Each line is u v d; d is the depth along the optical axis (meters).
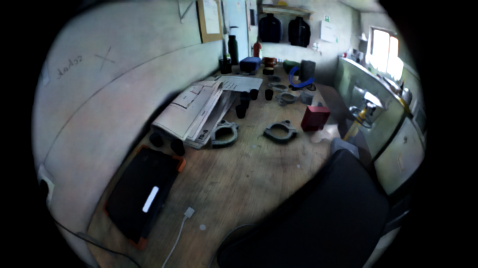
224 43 0.876
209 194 0.244
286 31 1.943
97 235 0.100
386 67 0.582
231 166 0.293
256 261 0.078
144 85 0.363
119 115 0.292
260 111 0.444
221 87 0.502
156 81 0.412
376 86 0.738
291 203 0.132
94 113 0.201
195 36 0.536
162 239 0.161
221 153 0.324
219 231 0.183
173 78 0.497
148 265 0.101
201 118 0.412
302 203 0.121
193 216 0.207
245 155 0.313
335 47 1.641
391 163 0.413
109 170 0.263
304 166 0.267
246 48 1.620
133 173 0.267
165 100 0.486
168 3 0.278
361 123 0.672
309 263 0.058
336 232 0.076
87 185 0.167
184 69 0.549
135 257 0.106
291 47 2.175
